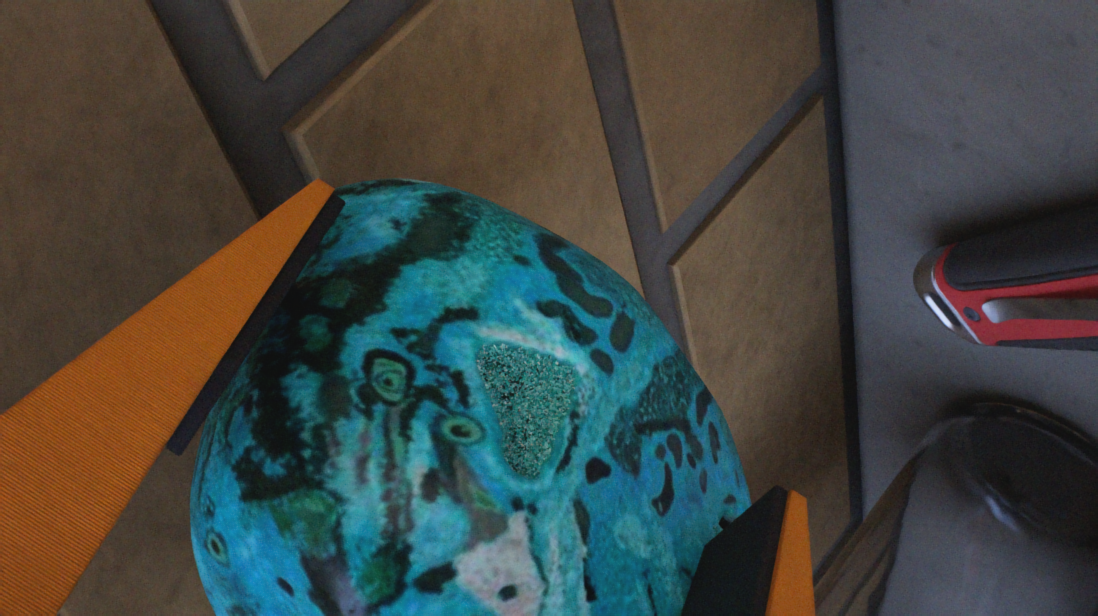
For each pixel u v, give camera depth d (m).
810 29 0.347
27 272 0.195
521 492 0.169
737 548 0.184
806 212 0.390
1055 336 0.343
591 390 0.182
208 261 0.156
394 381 0.171
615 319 0.190
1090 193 0.332
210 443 0.177
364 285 0.181
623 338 0.190
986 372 0.413
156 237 0.211
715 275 0.363
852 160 0.383
